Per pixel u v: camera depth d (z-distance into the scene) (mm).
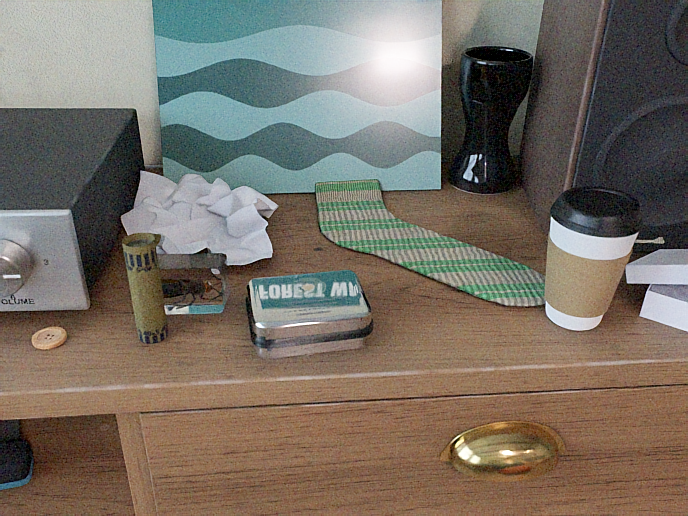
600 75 563
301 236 675
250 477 537
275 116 746
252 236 647
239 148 748
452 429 531
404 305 571
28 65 779
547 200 675
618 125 581
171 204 709
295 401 499
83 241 538
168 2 718
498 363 506
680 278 542
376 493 560
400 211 728
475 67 706
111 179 621
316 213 721
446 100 846
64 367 494
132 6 757
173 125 738
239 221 648
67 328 536
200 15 723
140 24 767
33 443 754
